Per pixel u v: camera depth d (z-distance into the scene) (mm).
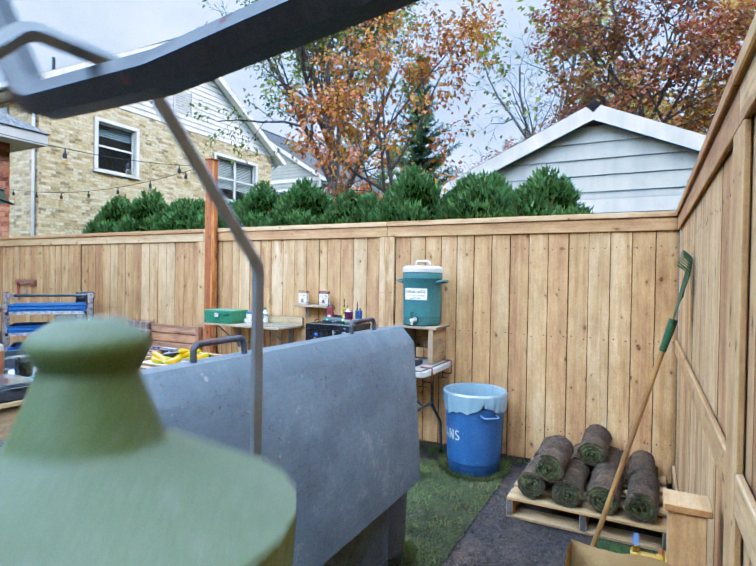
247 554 85
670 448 3435
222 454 112
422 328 3839
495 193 5154
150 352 3368
